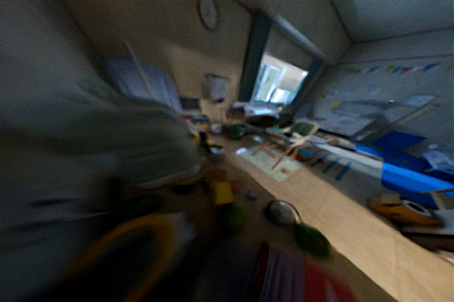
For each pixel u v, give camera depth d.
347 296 0.103
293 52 2.251
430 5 1.513
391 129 2.825
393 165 2.062
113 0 0.913
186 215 0.251
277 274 0.144
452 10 1.545
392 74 2.484
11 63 0.229
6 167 0.148
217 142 2.131
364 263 0.735
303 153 1.847
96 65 0.822
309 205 1.090
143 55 1.231
